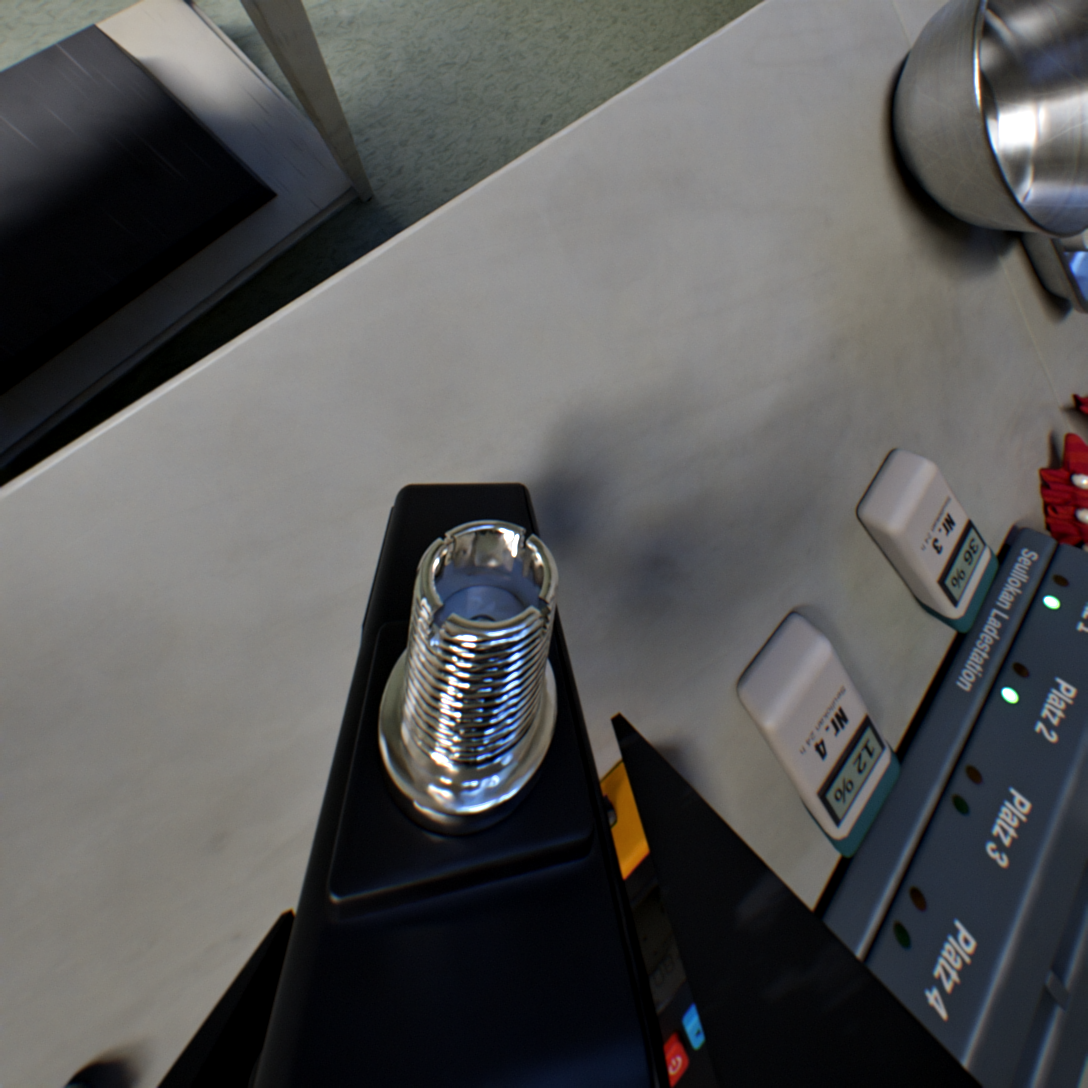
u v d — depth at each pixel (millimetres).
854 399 233
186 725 122
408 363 147
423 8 1014
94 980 114
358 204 953
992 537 281
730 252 202
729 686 197
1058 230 220
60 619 113
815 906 214
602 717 172
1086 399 319
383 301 144
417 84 1005
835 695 190
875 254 242
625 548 177
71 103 593
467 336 155
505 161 1083
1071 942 200
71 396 660
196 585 124
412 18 1004
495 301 159
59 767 112
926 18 265
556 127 1137
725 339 200
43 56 583
